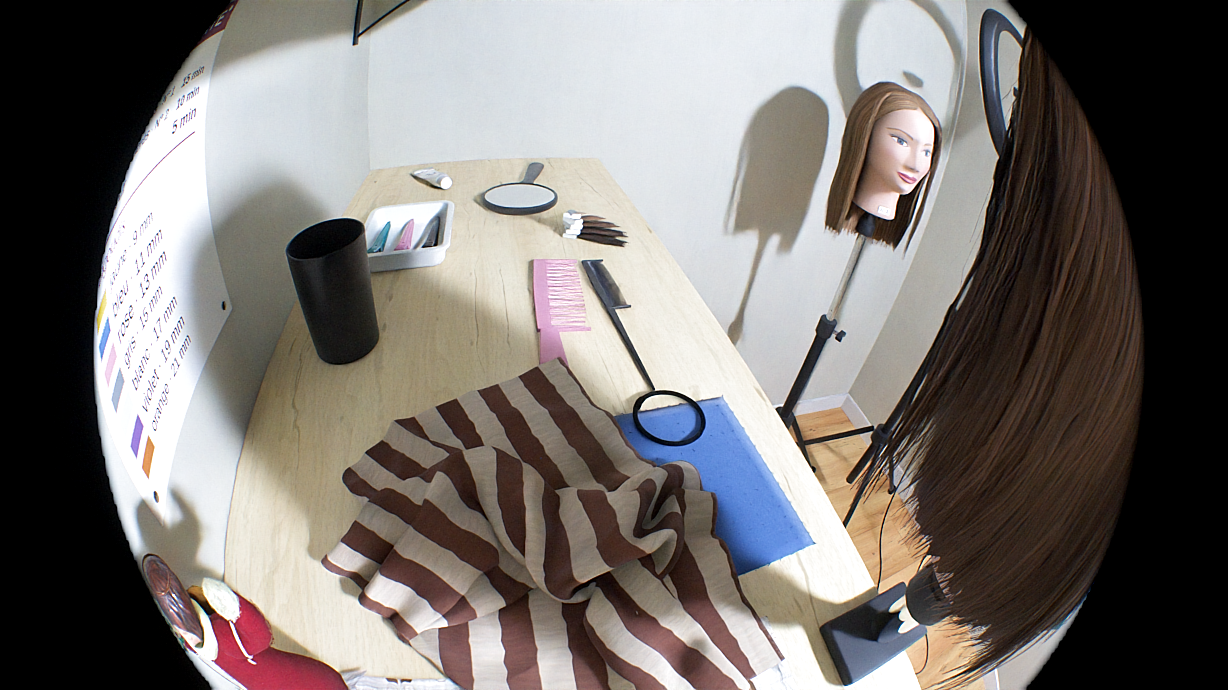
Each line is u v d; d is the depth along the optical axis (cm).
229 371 26.5
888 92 60.4
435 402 34.7
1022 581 7.5
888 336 147.7
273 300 36.3
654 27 71.7
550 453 32.1
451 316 43.2
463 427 33.0
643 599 23.2
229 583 18.2
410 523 24.1
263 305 33.9
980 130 89.3
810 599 25.3
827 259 122.0
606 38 71.5
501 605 22.8
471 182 71.2
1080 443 5.9
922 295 129.7
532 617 23.0
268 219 33.7
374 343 38.1
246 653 8.3
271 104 28.5
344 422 31.5
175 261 17.0
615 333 44.2
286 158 35.9
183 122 12.6
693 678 20.5
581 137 84.4
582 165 82.8
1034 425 8.4
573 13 66.5
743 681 20.4
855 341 150.9
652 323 46.2
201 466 19.9
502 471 25.7
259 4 14.7
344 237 35.2
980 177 95.7
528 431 33.5
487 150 80.9
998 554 8.8
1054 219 6.4
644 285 51.5
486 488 25.0
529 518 25.1
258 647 8.8
